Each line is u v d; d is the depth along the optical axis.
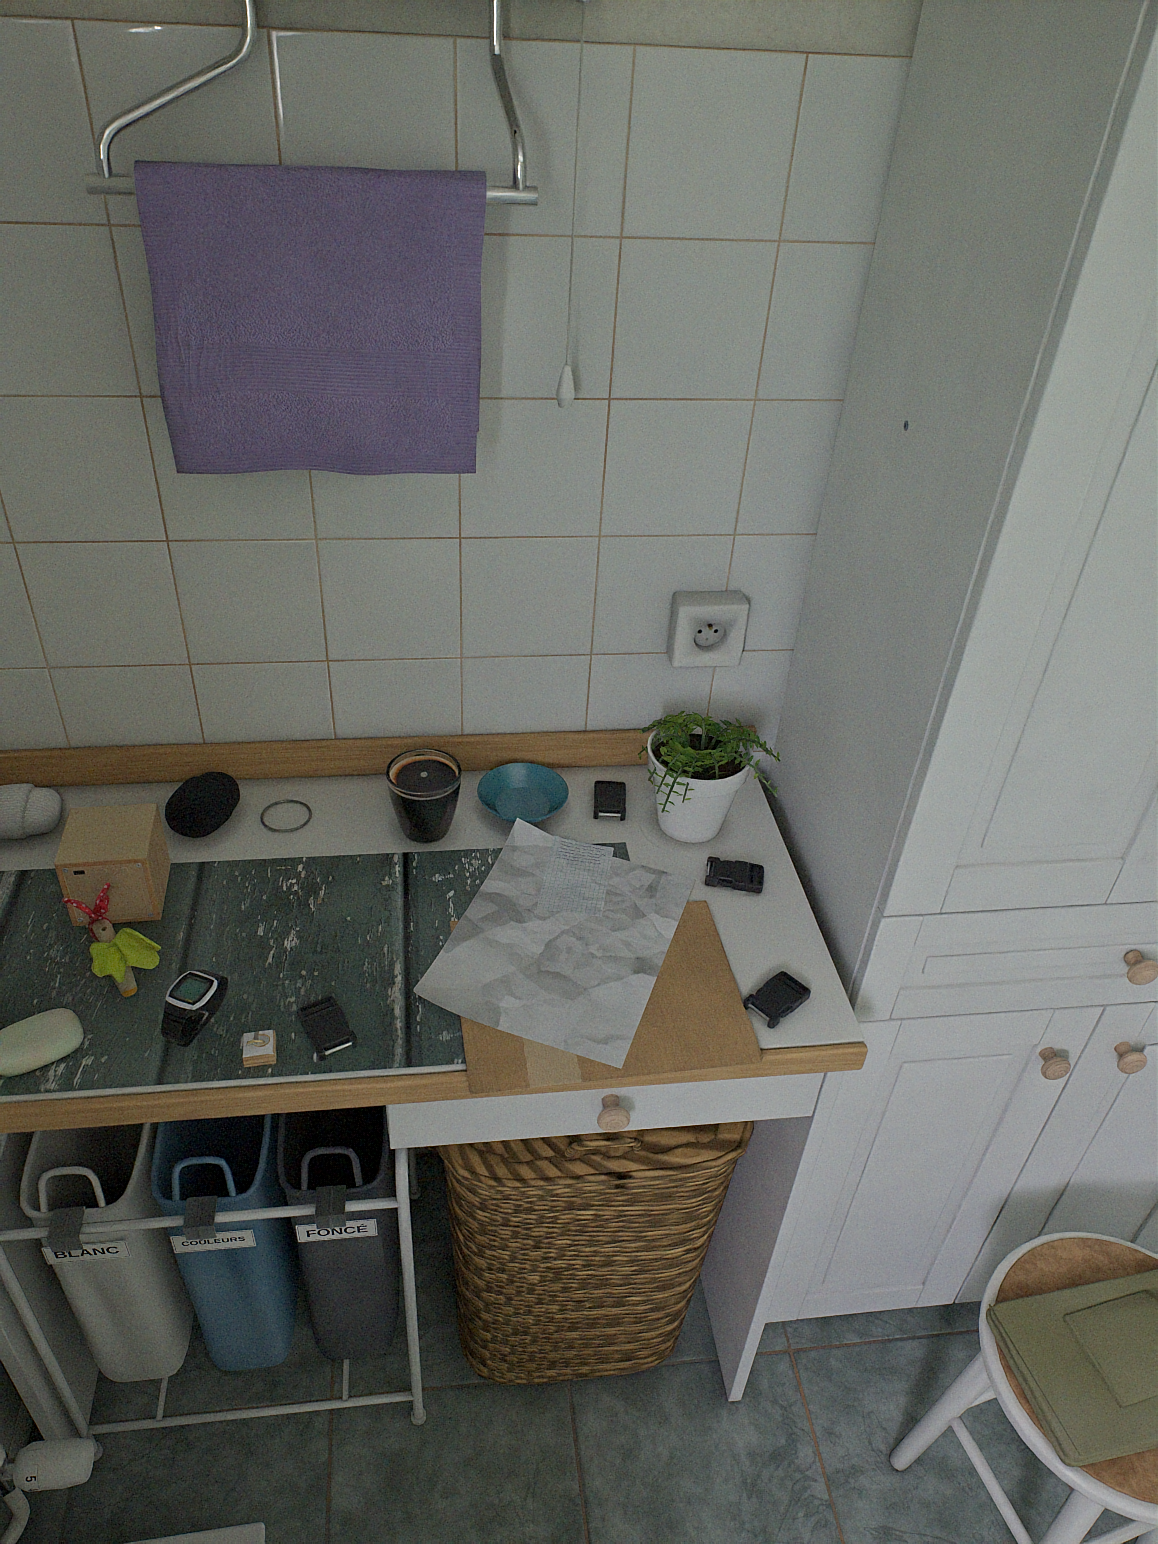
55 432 1.102
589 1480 1.529
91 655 1.255
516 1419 1.585
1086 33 0.736
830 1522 1.504
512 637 1.308
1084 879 1.126
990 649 0.936
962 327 0.914
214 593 1.228
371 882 1.240
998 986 1.215
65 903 1.192
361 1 0.928
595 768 1.422
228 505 1.169
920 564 1.006
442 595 1.264
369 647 1.293
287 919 1.190
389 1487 1.510
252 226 0.910
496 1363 1.576
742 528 1.259
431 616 1.278
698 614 1.276
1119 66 0.704
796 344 1.140
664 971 1.155
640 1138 1.303
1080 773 1.040
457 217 0.924
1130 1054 1.285
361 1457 1.537
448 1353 1.651
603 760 1.418
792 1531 1.493
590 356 1.121
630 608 1.304
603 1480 1.530
